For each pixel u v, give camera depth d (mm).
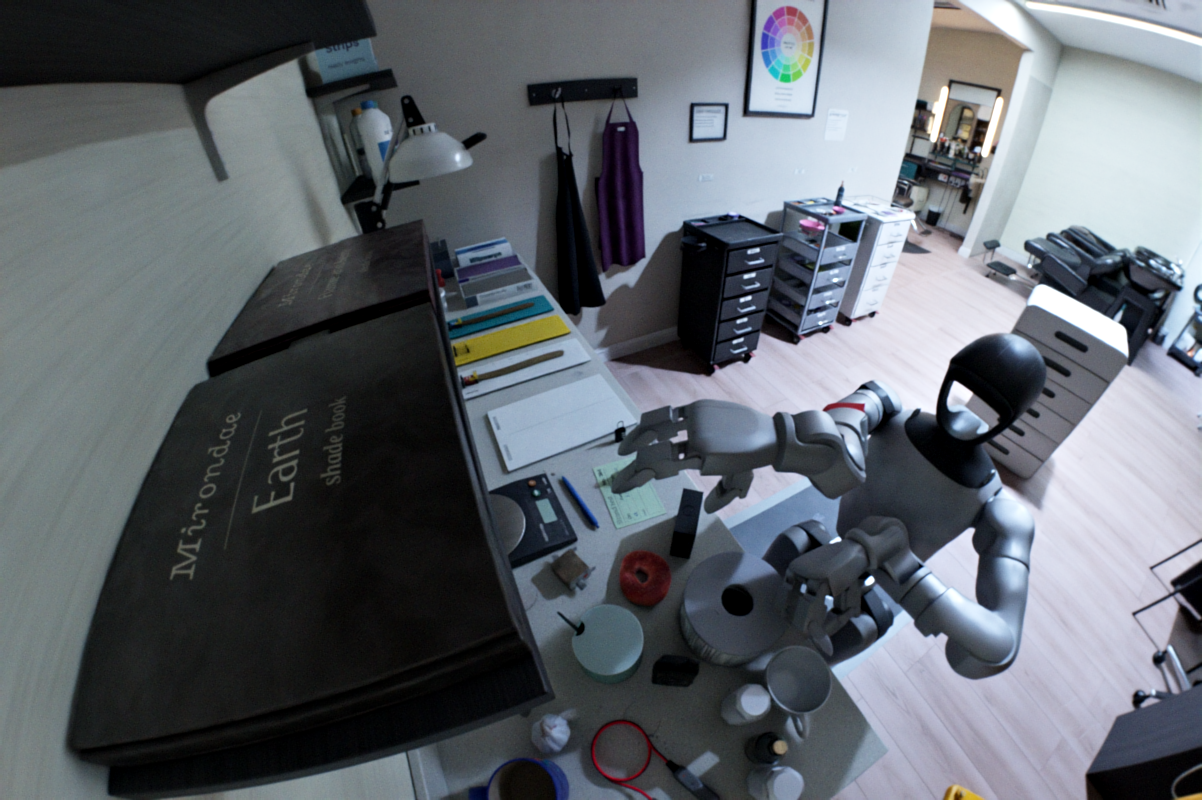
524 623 165
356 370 266
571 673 520
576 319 2292
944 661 1106
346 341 299
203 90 297
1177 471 1418
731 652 448
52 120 123
